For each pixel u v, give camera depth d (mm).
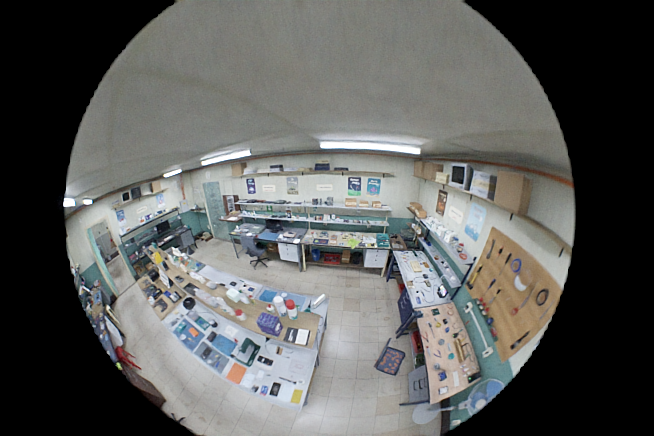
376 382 864
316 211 3304
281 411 491
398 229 3054
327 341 1594
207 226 4293
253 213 3482
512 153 344
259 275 2970
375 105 514
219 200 5302
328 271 3167
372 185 2872
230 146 1386
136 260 1458
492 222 766
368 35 126
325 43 166
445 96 266
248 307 971
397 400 504
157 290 1109
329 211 3244
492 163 701
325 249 3589
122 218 1332
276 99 459
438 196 1924
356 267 3252
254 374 630
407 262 2105
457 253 1157
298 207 3359
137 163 579
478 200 998
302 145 2082
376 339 1531
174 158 1109
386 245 2594
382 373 976
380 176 2779
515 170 412
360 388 823
